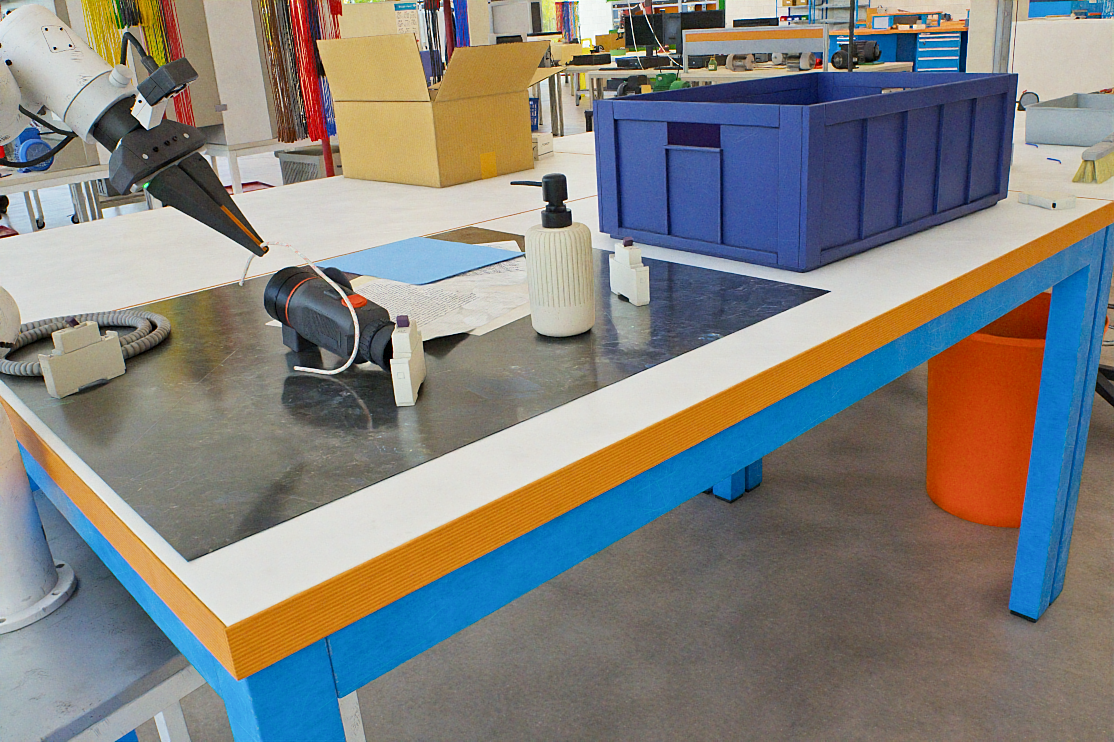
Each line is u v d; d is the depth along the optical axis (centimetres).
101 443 83.1
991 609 187.4
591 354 97.3
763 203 123.6
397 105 209.9
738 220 127.7
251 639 56.9
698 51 736.7
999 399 204.0
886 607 190.7
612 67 879.9
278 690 59.9
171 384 96.8
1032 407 202.2
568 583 207.0
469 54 195.9
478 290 123.2
